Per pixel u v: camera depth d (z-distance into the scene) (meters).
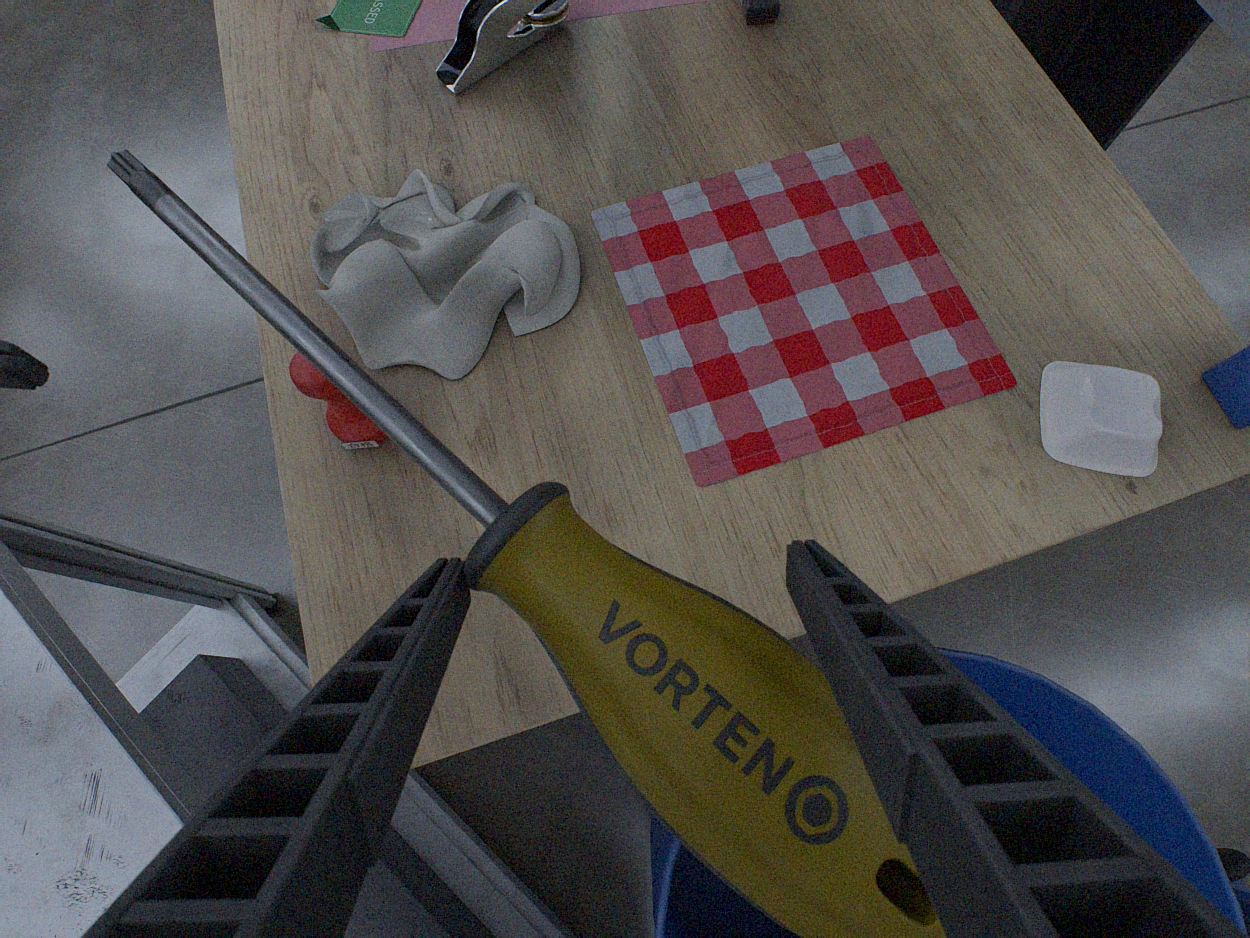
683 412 0.396
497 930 0.864
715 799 0.097
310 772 0.072
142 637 1.154
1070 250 0.428
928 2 0.509
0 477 1.265
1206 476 0.375
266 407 1.298
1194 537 1.159
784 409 0.395
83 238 1.455
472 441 0.395
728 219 0.443
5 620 0.544
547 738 1.081
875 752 0.080
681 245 0.437
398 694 0.085
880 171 0.453
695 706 0.100
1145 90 0.967
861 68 0.487
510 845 1.030
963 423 0.390
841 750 0.099
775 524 0.373
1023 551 0.364
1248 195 1.405
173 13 1.697
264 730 0.861
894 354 0.405
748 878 0.099
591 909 0.997
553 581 0.110
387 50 0.508
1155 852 0.055
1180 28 0.890
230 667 0.938
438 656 0.103
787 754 0.098
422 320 0.402
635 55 0.497
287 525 0.381
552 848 1.027
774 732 0.099
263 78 0.502
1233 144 1.454
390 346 0.411
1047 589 1.137
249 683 0.942
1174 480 0.374
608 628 0.106
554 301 0.421
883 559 0.364
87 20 1.703
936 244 0.433
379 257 0.398
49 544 0.700
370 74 0.499
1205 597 1.123
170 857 0.060
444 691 0.348
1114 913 0.055
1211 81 1.519
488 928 0.865
